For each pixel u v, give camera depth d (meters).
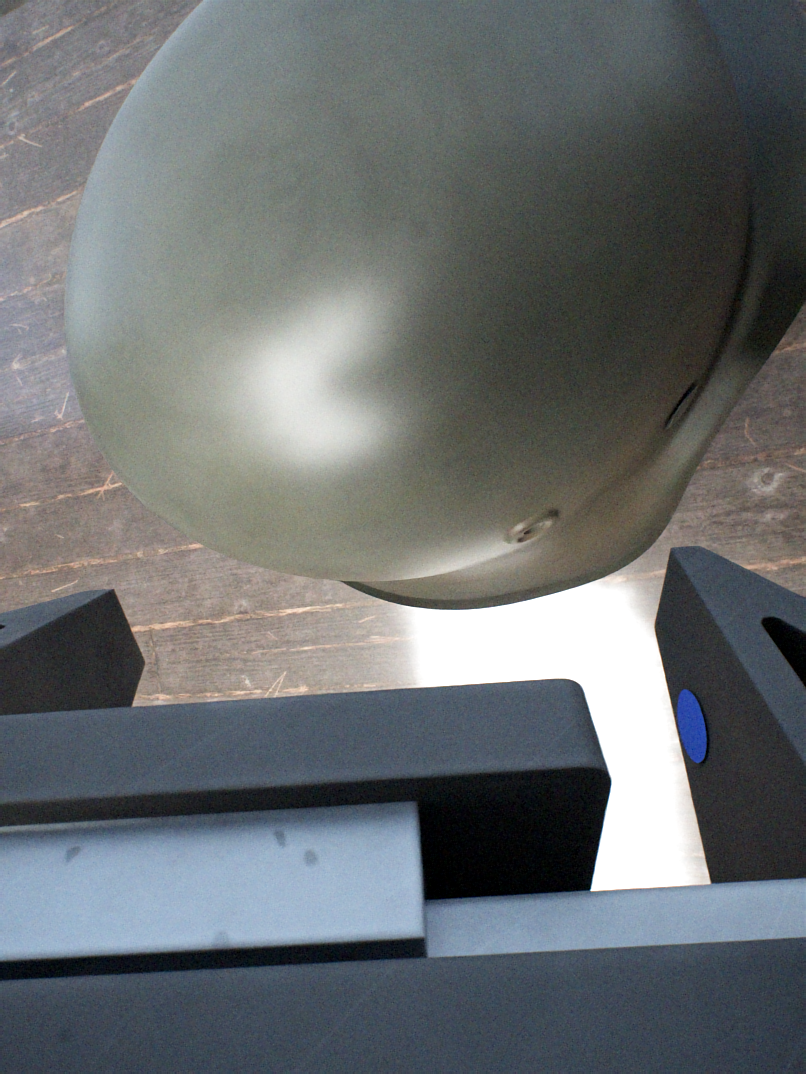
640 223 0.149
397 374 0.154
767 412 0.260
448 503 0.177
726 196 0.163
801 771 0.068
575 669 0.297
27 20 0.371
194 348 0.163
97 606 0.096
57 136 0.371
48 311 0.386
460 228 0.143
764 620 0.085
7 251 0.392
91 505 0.388
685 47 0.152
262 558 0.205
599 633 0.292
